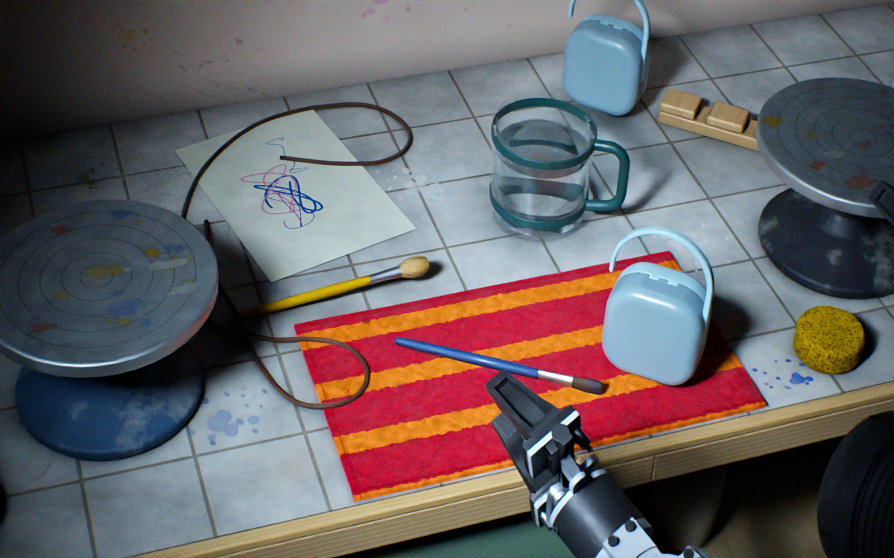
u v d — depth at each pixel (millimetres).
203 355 1451
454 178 1667
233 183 1645
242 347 1461
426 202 1634
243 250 1566
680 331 1378
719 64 1854
